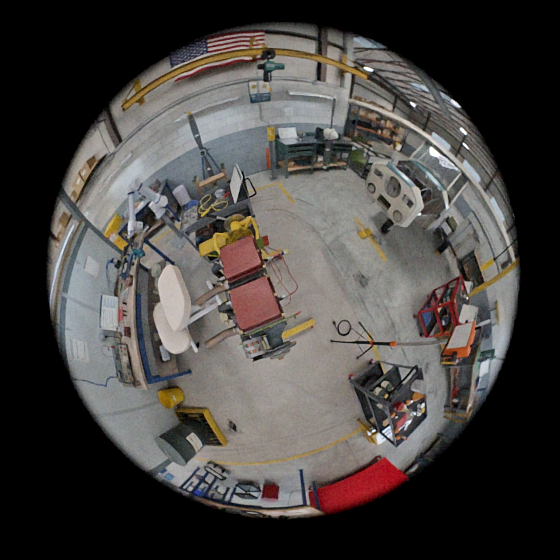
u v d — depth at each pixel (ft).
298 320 5.440
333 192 8.620
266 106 5.048
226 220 3.774
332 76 2.913
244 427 3.403
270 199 8.321
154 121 2.236
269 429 3.410
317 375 4.487
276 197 8.387
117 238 5.376
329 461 2.112
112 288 2.769
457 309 2.328
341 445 2.637
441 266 6.091
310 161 9.550
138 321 2.845
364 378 3.864
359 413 3.438
